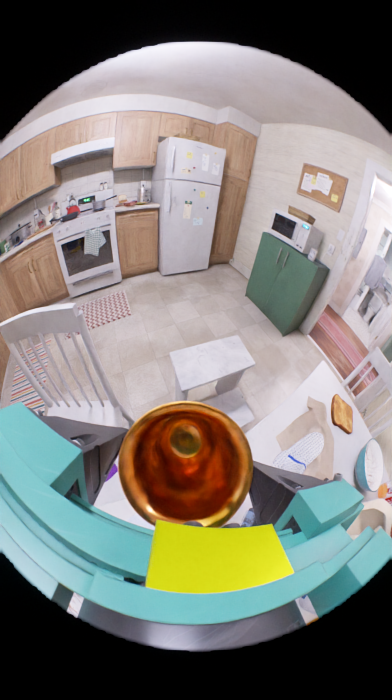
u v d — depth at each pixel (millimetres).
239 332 1649
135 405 1050
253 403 1180
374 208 971
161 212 1560
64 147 515
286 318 1584
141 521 186
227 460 105
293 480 61
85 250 1317
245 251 2359
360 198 595
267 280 1674
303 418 343
